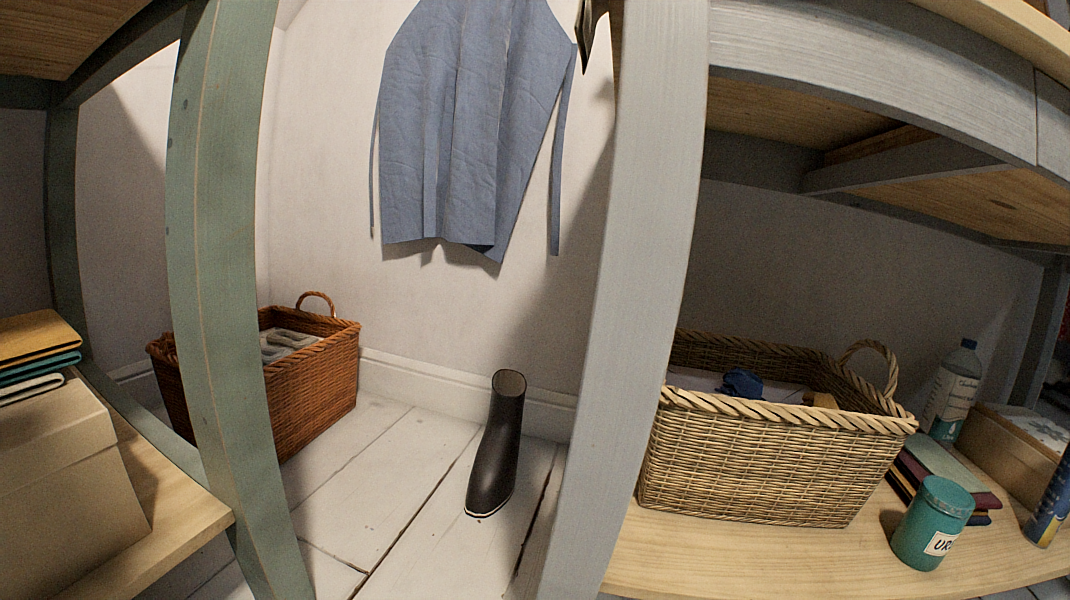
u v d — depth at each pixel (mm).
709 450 367
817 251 660
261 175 994
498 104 719
